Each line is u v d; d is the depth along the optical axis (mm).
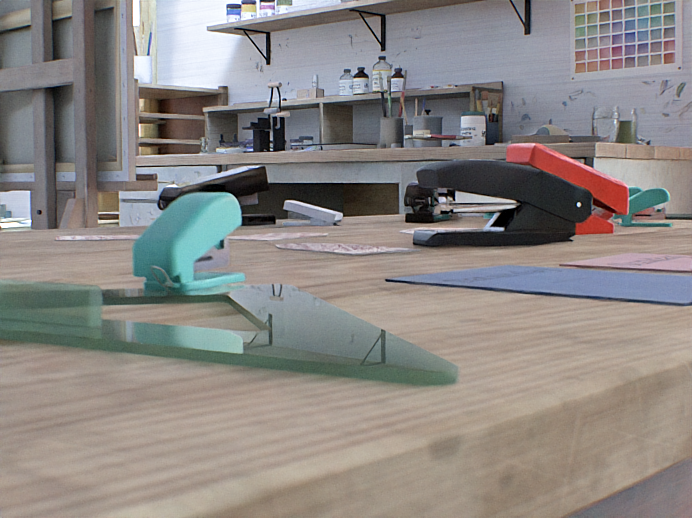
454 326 333
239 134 4830
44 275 518
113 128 2287
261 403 219
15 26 2522
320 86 4446
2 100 2623
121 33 2212
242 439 188
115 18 2225
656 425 266
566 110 3621
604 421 245
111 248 728
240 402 220
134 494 155
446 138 3277
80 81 2230
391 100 4030
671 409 272
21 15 2499
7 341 305
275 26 4466
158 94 4868
